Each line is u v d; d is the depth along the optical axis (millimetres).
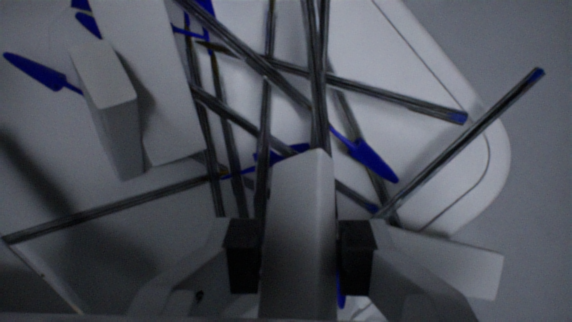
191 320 66
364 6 154
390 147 162
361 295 103
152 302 78
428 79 157
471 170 162
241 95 160
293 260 109
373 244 98
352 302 181
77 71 101
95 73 101
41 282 105
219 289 99
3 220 170
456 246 156
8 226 170
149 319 66
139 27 117
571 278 458
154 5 117
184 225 168
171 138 135
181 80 130
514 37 420
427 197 164
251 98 160
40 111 163
